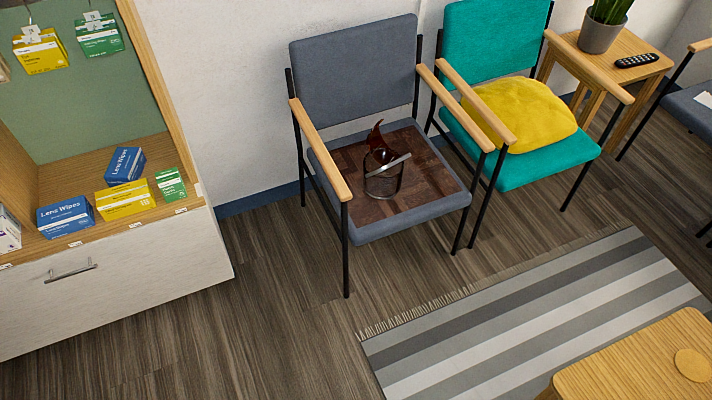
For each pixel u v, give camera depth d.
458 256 2.049
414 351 1.784
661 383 1.289
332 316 1.874
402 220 1.616
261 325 1.848
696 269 2.020
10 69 1.206
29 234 1.386
